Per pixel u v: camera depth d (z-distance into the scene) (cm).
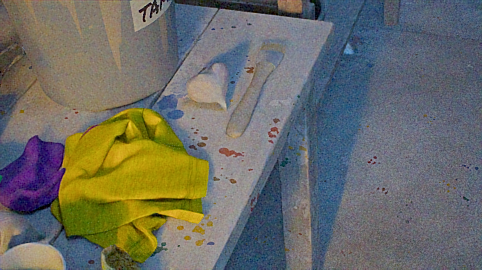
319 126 201.1
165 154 96.8
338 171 187.3
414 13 239.4
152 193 92.1
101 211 92.1
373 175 185.2
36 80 117.5
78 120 108.2
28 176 96.6
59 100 110.2
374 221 173.7
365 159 189.8
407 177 183.7
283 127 104.0
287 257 154.4
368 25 236.3
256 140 101.6
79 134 101.7
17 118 109.8
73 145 100.4
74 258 88.3
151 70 108.3
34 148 100.8
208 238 88.9
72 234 89.8
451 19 234.9
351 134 197.5
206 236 89.1
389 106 205.0
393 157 189.5
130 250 87.7
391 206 176.8
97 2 96.2
